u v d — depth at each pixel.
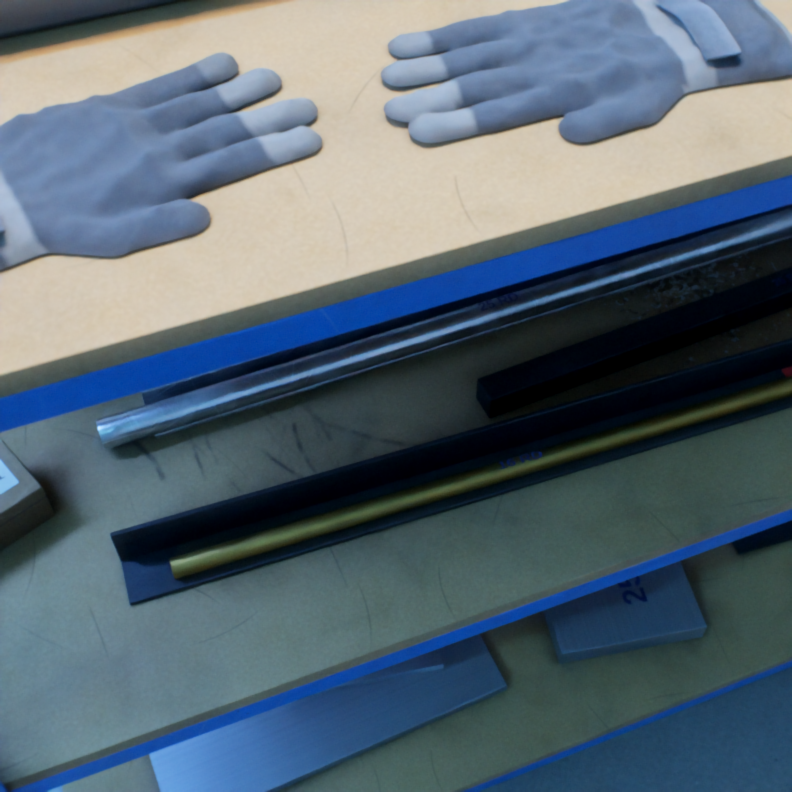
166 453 0.860
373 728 1.083
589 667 1.134
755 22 0.564
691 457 0.852
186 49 0.572
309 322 0.475
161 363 0.460
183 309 0.452
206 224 0.482
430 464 0.833
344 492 0.823
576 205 0.491
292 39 0.577
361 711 1.094
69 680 0.740
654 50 0.549
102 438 0.841
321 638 0.758
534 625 1.165
